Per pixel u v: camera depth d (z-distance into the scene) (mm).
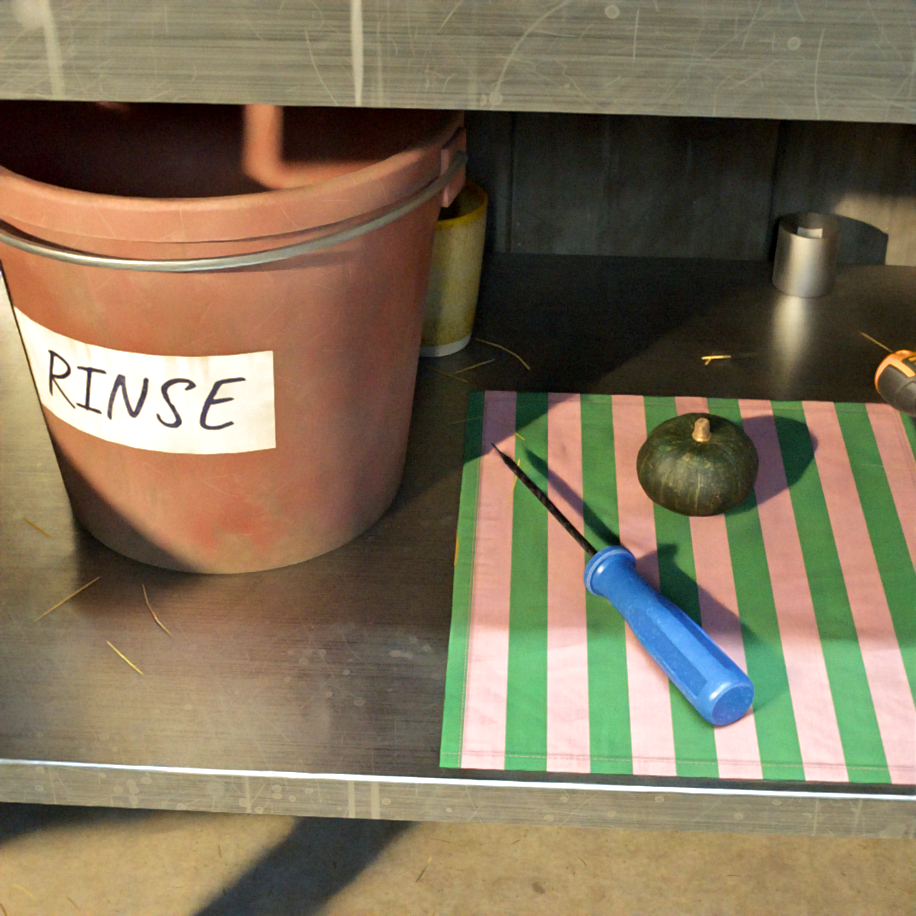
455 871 1011
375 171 802
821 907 989
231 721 834
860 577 937
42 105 953
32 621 898
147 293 807
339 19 570
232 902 988
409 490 1006
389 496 983
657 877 1008
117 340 833
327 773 804
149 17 573
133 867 1010
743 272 1251
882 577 937
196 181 1035
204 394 847
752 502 997
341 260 824
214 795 813
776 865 1017
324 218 793
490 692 853
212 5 570
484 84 581
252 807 817
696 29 566
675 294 1221
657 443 970
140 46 579
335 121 1004
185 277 800
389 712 841
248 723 833
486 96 584
